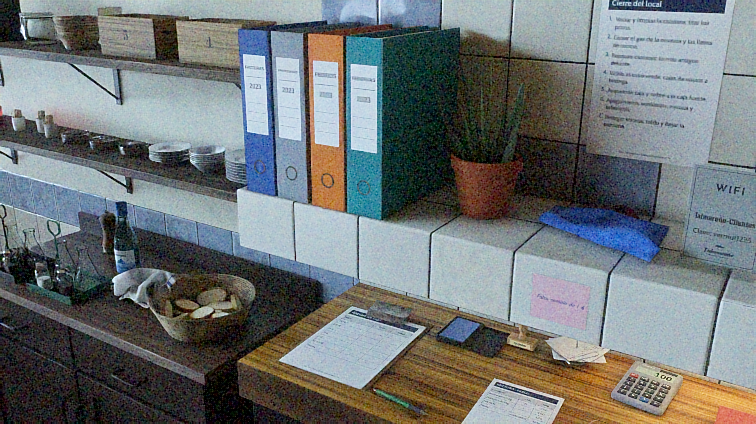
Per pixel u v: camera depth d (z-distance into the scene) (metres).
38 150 2.141
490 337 1.604
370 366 1.481
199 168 1.882
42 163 2.572
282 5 1.774
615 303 1.034
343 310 1.726
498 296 1.141
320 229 1.312
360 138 1.212
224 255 2.138
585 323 1.068
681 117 1.192
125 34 1.855
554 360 1.517
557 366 1.494
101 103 2.285
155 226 2.310
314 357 1.514
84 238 2.451
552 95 1.305
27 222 2.745
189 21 1.715
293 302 1.991
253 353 1.538
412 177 1.306
